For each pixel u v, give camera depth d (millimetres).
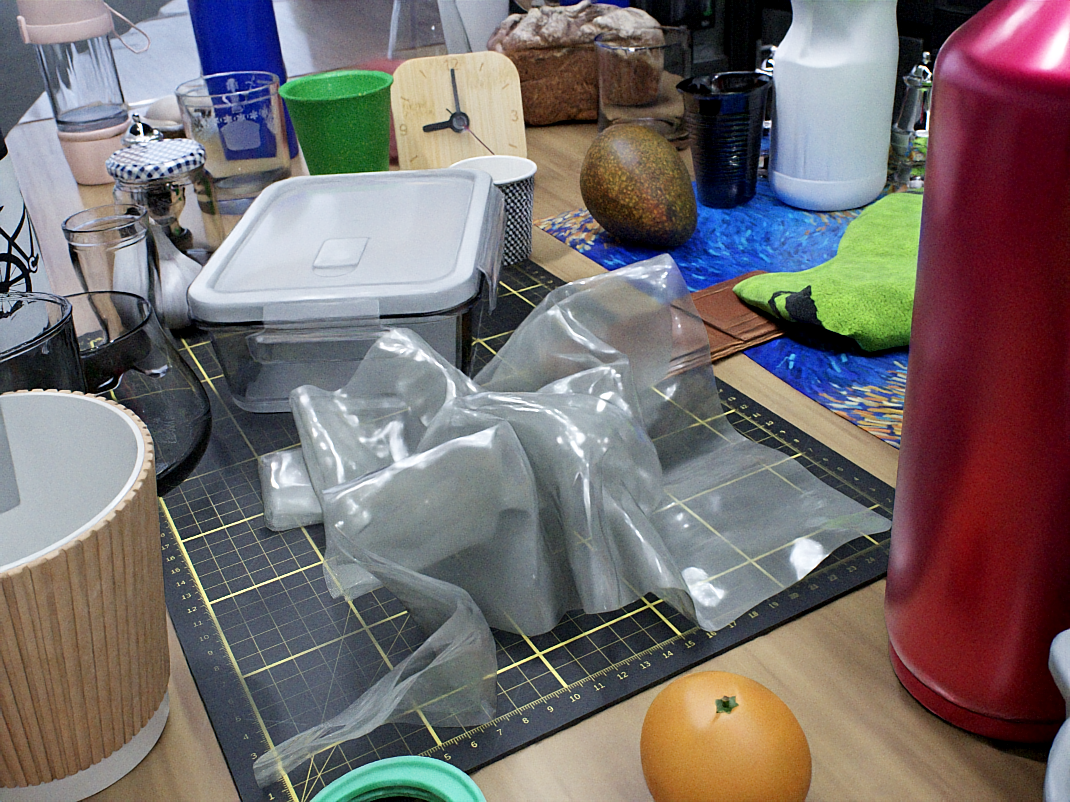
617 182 716
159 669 364
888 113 756
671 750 309
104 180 965
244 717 383
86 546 302
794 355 595
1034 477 297
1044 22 258
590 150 738
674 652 396
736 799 300
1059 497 298
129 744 360
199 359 638
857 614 411
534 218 816
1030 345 280
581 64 995
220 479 521
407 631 416
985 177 272
